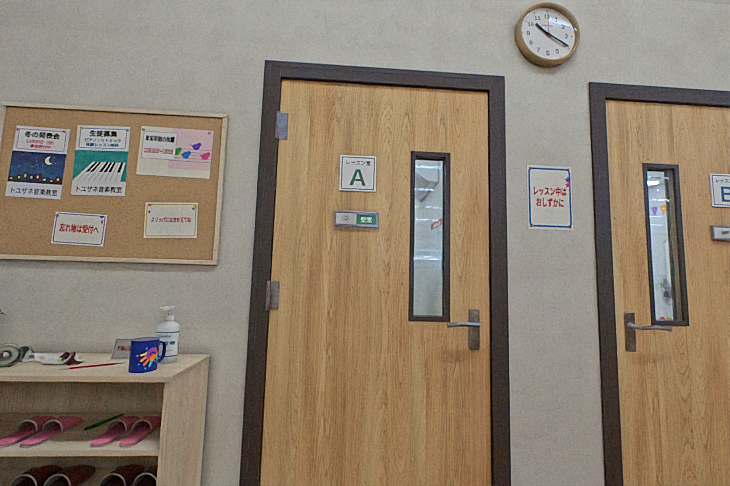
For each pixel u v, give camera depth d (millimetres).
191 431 1198
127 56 1443
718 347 1501
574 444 1412
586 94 1574
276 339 1375
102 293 1343
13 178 1350
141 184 1383
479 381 1414
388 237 1448
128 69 1438
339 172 1461
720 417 1471
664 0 1653
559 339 1451
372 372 1388
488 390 1413
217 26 1483
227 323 1364
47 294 1328
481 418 1400
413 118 1508
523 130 1535
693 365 1485
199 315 1360
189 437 1183
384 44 1529
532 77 1564
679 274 1531
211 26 1482
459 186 1492
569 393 1431
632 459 1426
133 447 1030
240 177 1425
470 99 1536
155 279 1362
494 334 1422
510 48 1570
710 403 1474
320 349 1383
